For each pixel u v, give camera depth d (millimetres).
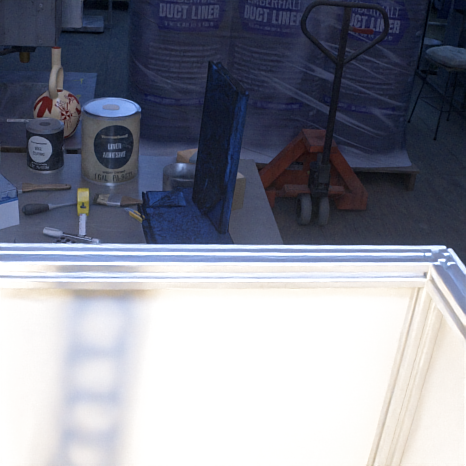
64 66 6151
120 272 708
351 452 916
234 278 731
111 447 854
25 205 1797
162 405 833
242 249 745
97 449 853
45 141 1976
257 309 787
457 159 5109
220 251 737
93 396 813
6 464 846
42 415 816
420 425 842
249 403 850
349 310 806
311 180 3913
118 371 801
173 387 823
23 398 801
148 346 790
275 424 872
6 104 2597
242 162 2202
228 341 802
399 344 834
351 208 4191
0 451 835
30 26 2384
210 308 778
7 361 774
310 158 4072
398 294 805
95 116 2038
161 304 767
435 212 4336
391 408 853
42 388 798
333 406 872
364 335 826
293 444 893
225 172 1497
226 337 799
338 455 915
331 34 4271
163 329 782
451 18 6545
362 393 869
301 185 3975
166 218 1616
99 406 821
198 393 832
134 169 2017
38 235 1727
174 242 1537
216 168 1543
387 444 875
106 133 1918
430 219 4249
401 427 869
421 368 823
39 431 827
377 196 4453
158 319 775
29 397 802
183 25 3929
